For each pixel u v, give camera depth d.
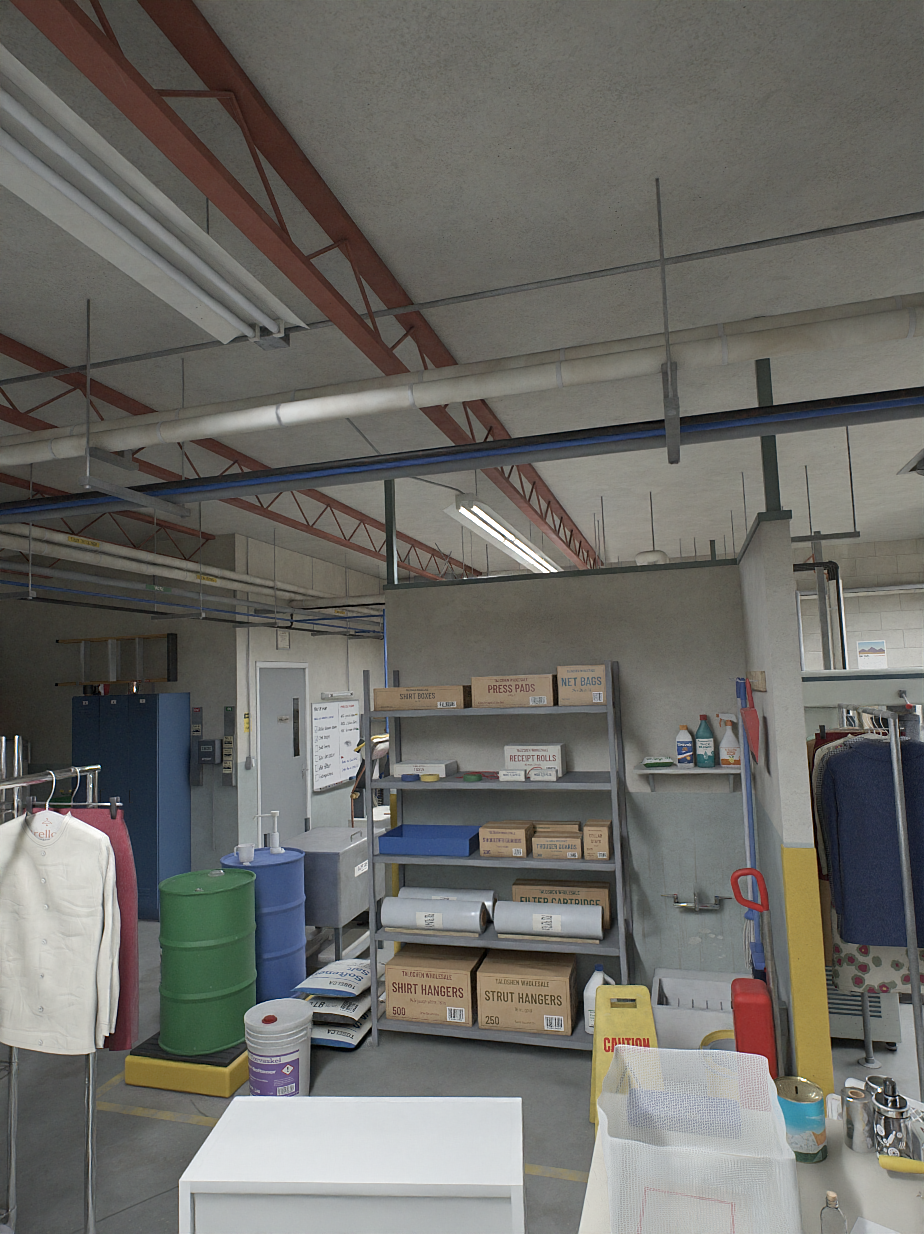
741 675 3.992
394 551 4.642
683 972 3.919
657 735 4.089
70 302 2.664
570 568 9.369
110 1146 3.135
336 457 4.585
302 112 1.821
